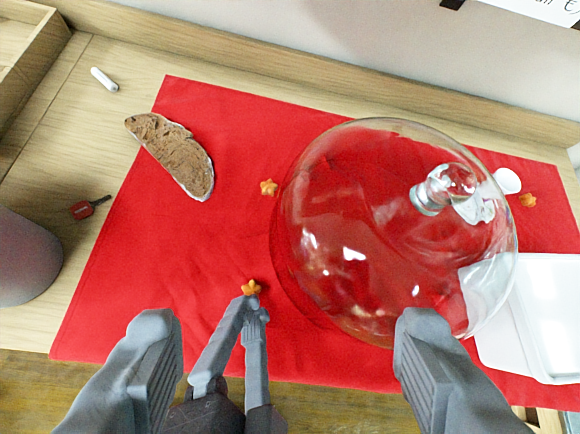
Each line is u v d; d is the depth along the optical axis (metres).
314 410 1.089
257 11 0.422
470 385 0.082
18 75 0.383
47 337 0.302
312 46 0.464
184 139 0.412
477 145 0.548
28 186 0.359
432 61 0.463
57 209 0.355
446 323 0.103
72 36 0.466
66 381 0.982
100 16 0.444
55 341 0.300
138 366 0.088
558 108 0.520
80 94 0.426
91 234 0.351
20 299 0.294
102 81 0.430
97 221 0.358
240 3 0.415
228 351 0.231
